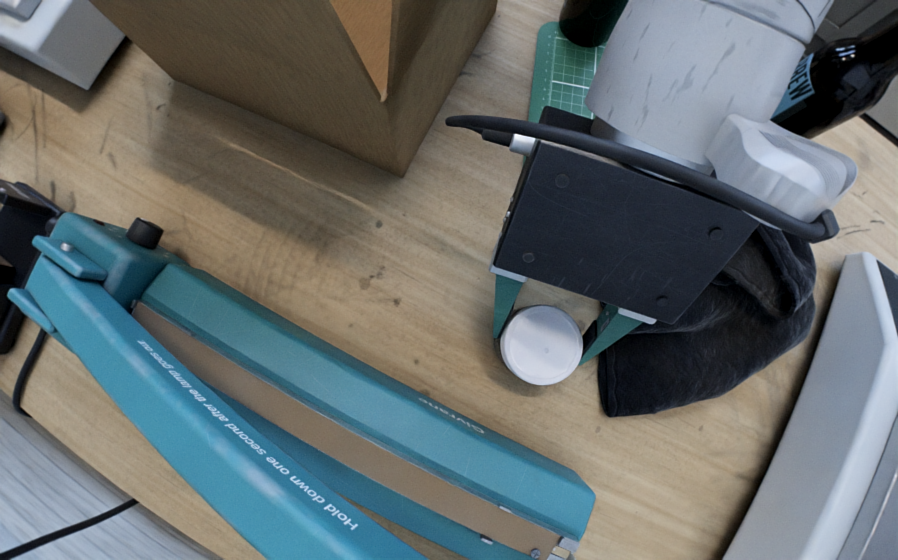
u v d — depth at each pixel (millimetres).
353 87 191
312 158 324
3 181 279
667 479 296
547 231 181
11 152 326
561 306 311
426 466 240
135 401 159
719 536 290
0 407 374
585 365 306
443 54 259
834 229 110
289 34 152
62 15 259
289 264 314
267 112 309
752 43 104
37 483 322
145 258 246
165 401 155
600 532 292
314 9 120
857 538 204
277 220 318
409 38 170
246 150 325
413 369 306
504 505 231
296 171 323
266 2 128
